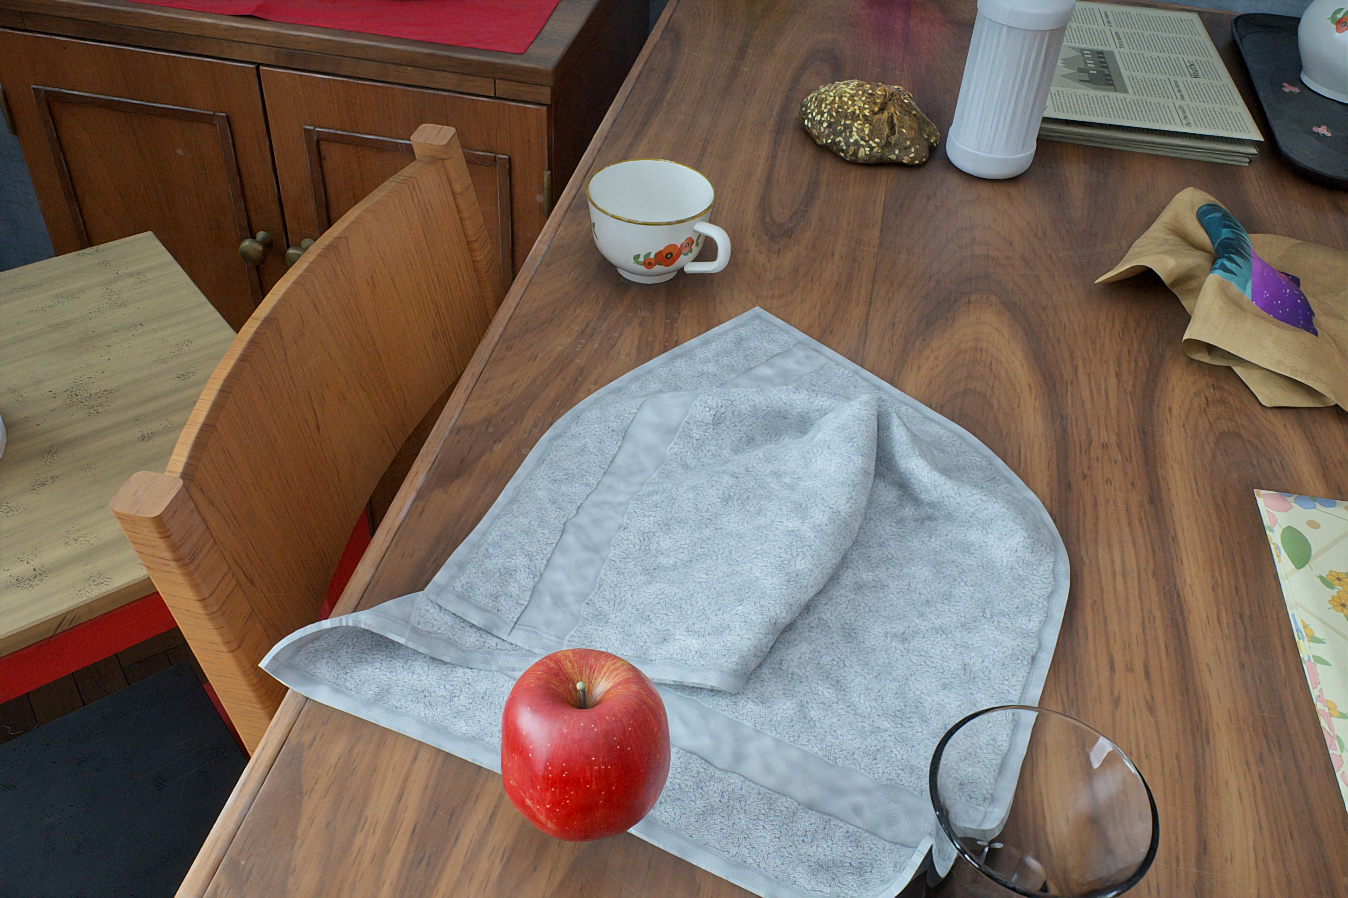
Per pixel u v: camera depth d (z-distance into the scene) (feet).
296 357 2.158
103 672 4.865
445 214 2.599
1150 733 1.888
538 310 2.650
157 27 3.508
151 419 2.680
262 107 3.641
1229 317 2.576
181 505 1.728
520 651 1.905
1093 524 2.239
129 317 2.957
